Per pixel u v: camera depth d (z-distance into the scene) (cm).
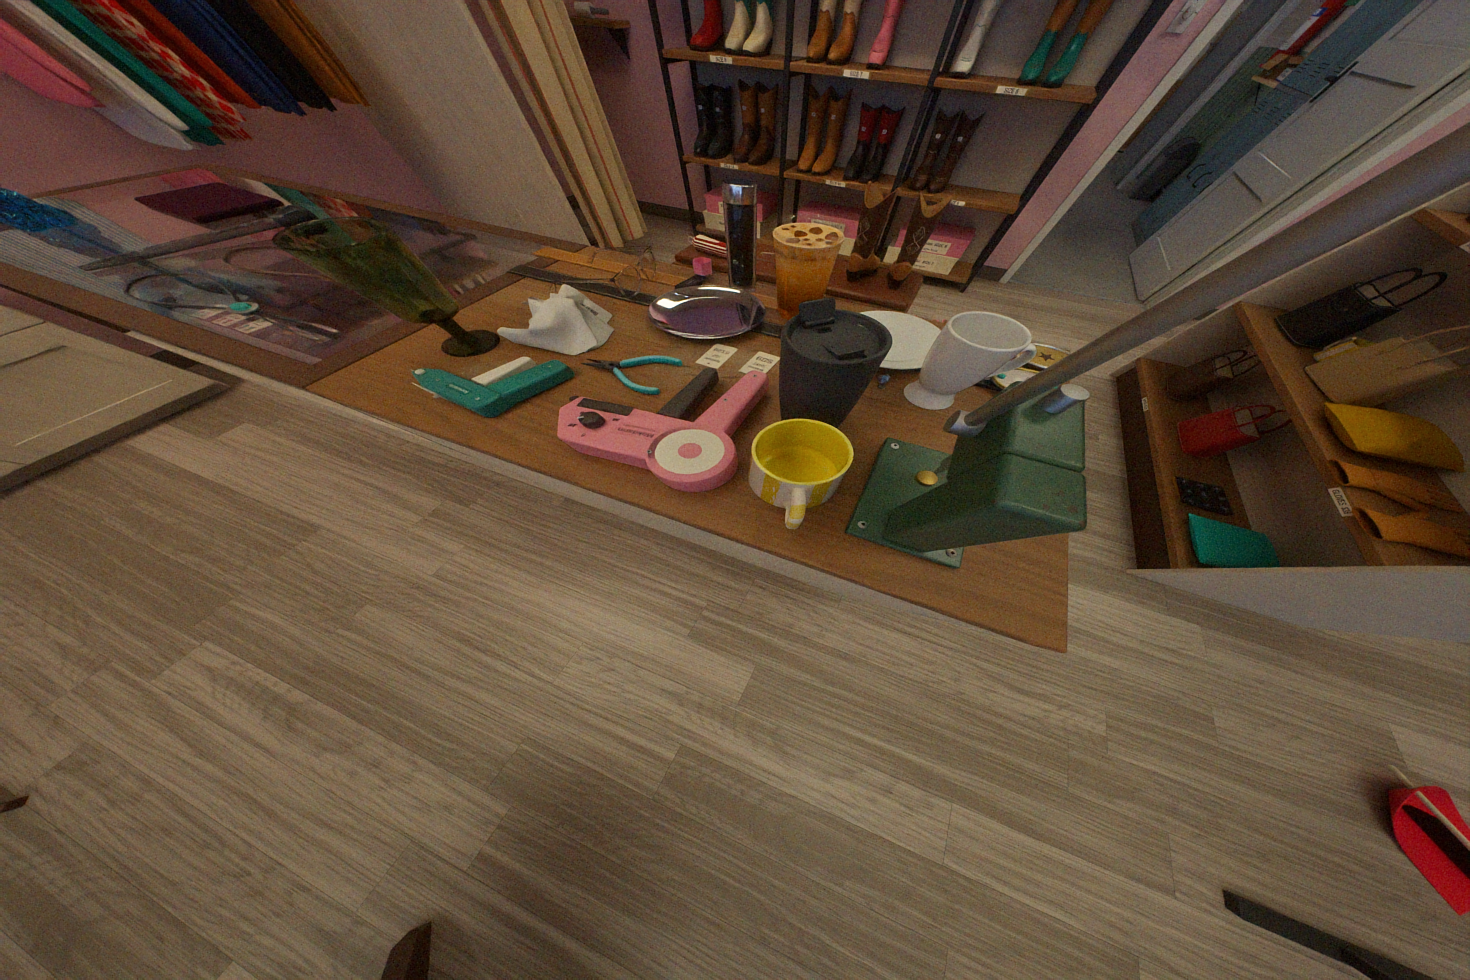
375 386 36.6
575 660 93.2
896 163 186.9
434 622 97.2
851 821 77.3
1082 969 66.7
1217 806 81.1
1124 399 160.0
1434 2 139.2
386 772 78.9
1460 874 76.0
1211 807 81.0
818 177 184.5
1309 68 193.8
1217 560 96.4
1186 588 108.6
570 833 74.5
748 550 39.1
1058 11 122.2
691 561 110.3
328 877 69.6
